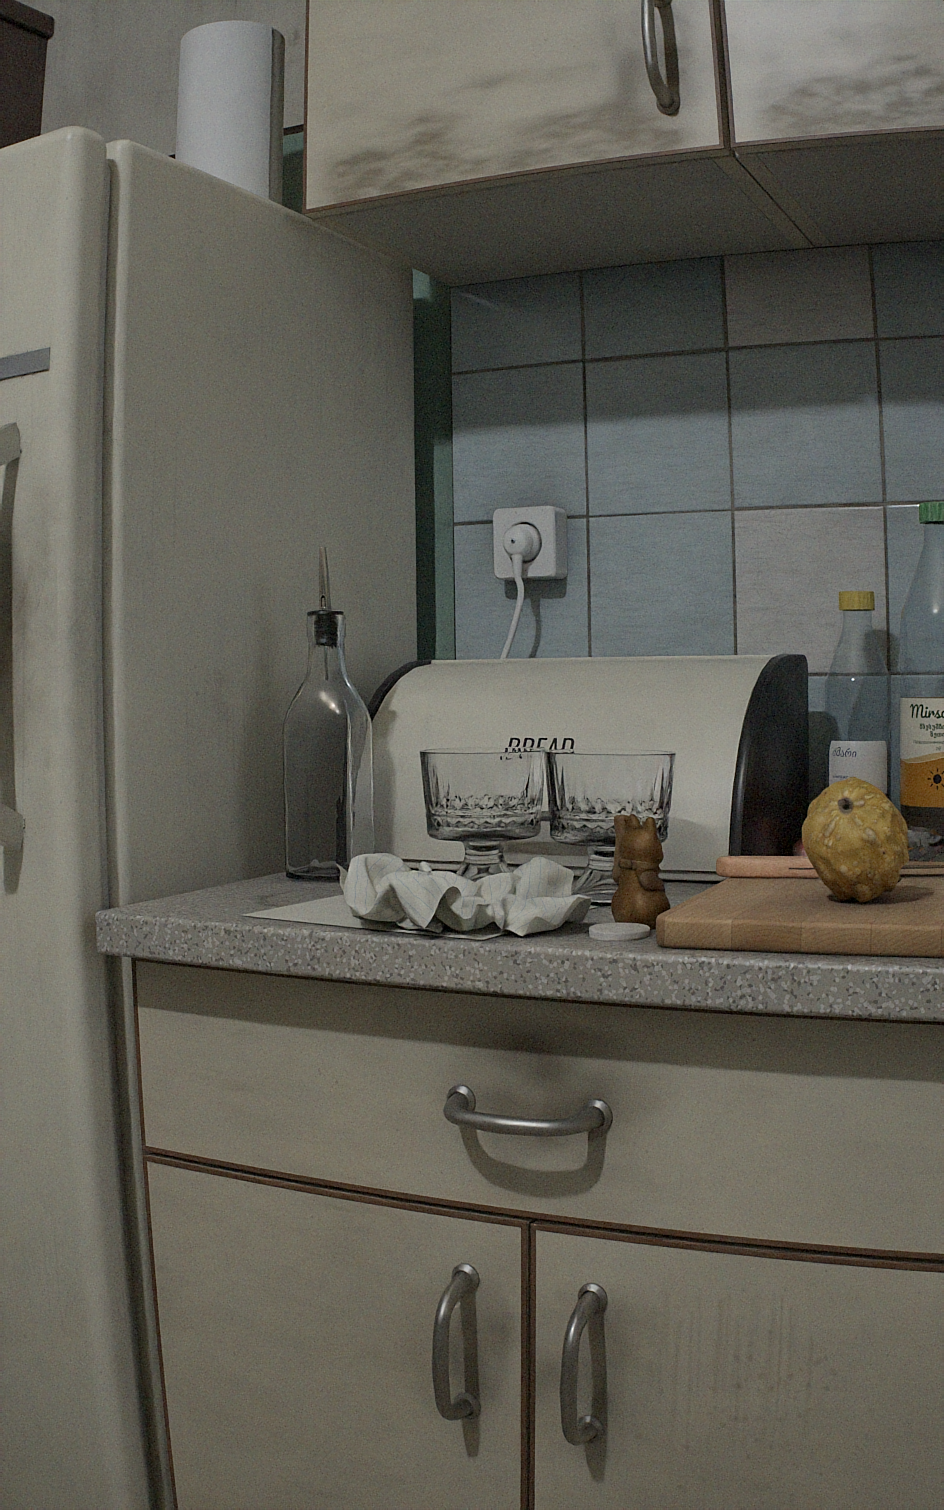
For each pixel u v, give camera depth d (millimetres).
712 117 1119
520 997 956
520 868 1043
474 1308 982
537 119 1187
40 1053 1094
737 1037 892
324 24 1276
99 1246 1093
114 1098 1132
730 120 1112
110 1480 1099
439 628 1600
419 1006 990
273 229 1295
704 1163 905
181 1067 1083
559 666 1336
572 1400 904
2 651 1092
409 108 1241
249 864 1281
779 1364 885
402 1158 1002
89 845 1092
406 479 1526
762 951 865
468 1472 991
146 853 1154
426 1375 1002
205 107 1392
